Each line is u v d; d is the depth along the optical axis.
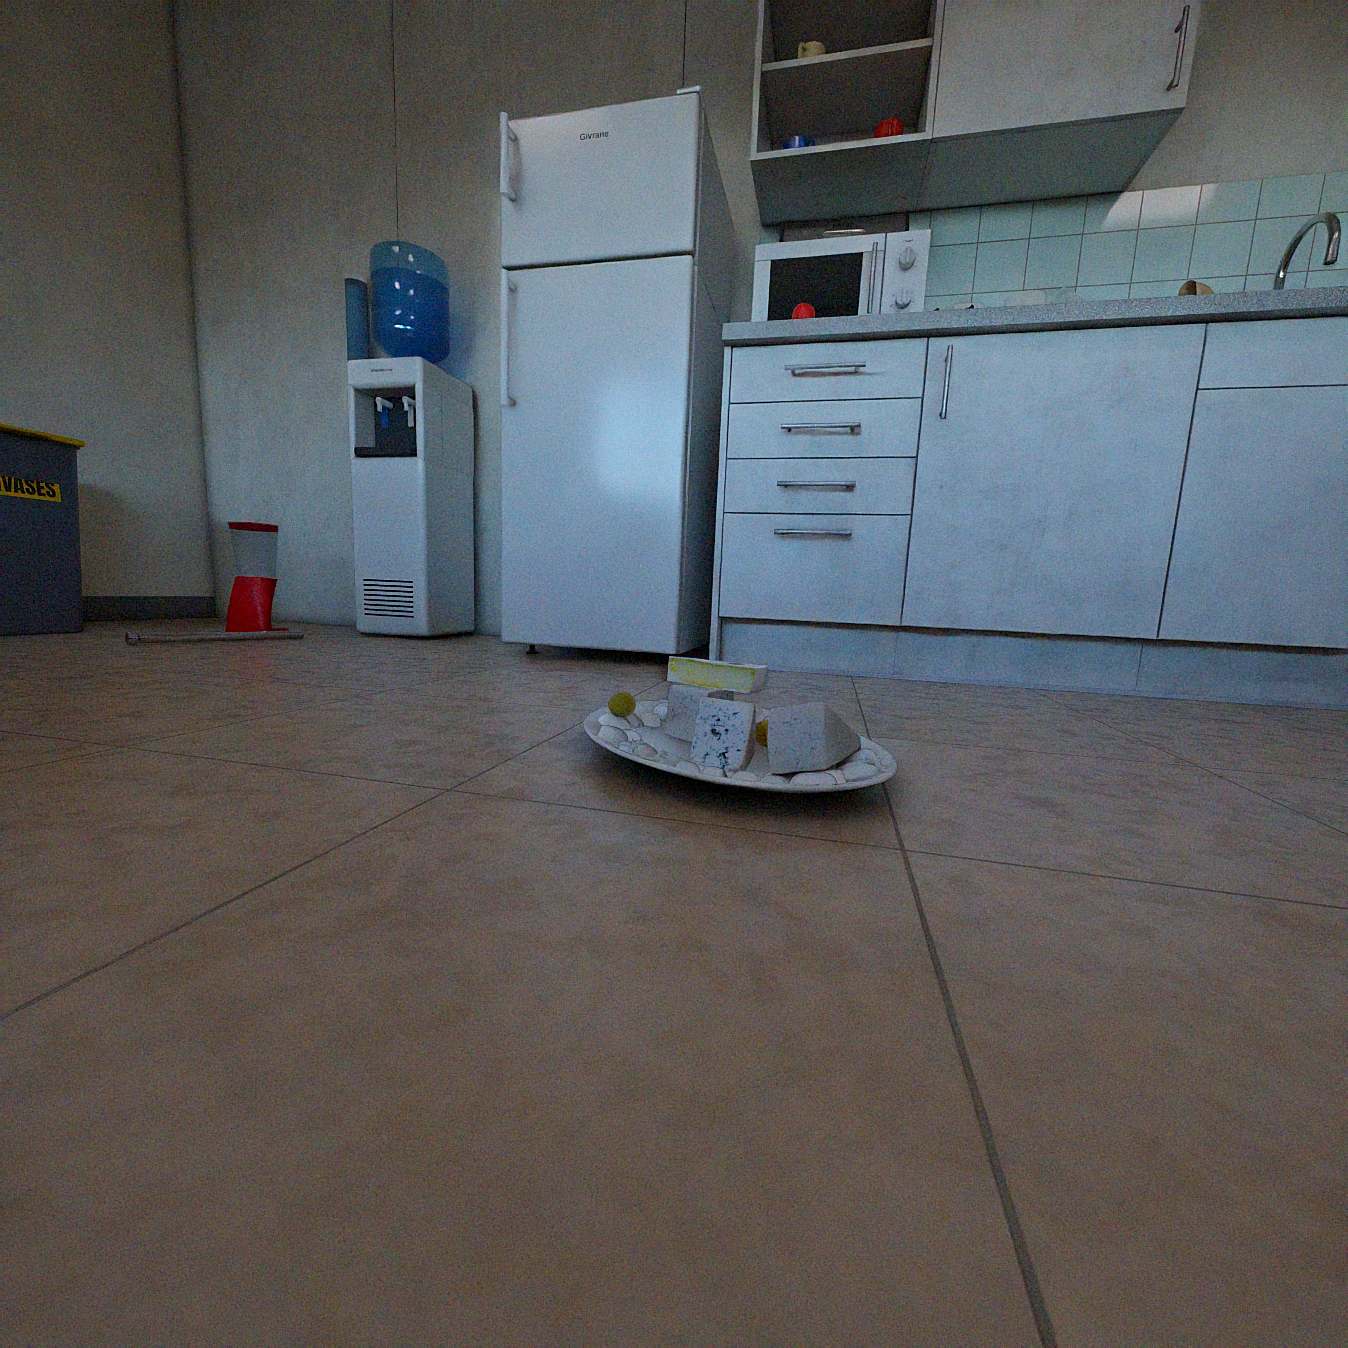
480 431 2.433
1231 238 1.785
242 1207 0.208
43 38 2.120
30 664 1.310
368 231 2.431
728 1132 0.245
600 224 1.594
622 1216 0.210
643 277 1.586
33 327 2.153
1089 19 1.538
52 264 2.190
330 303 2.514
